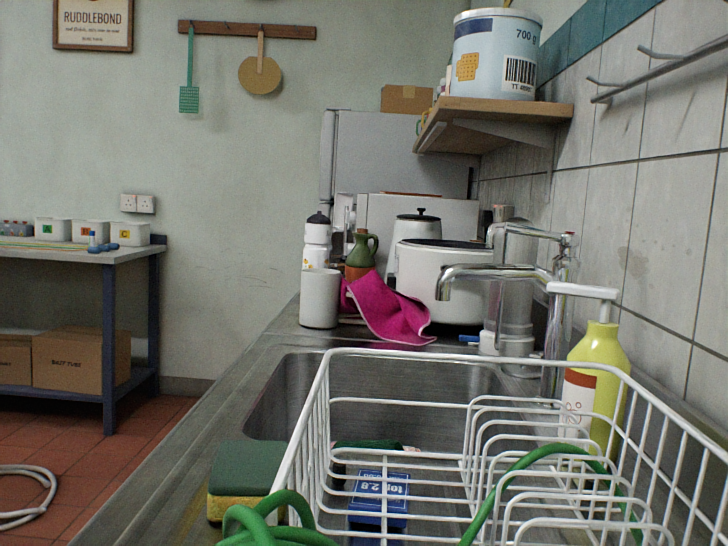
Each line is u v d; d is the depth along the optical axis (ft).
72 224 9.395
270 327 3.831
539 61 4.554
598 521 1.104
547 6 4.411
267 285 10.073
